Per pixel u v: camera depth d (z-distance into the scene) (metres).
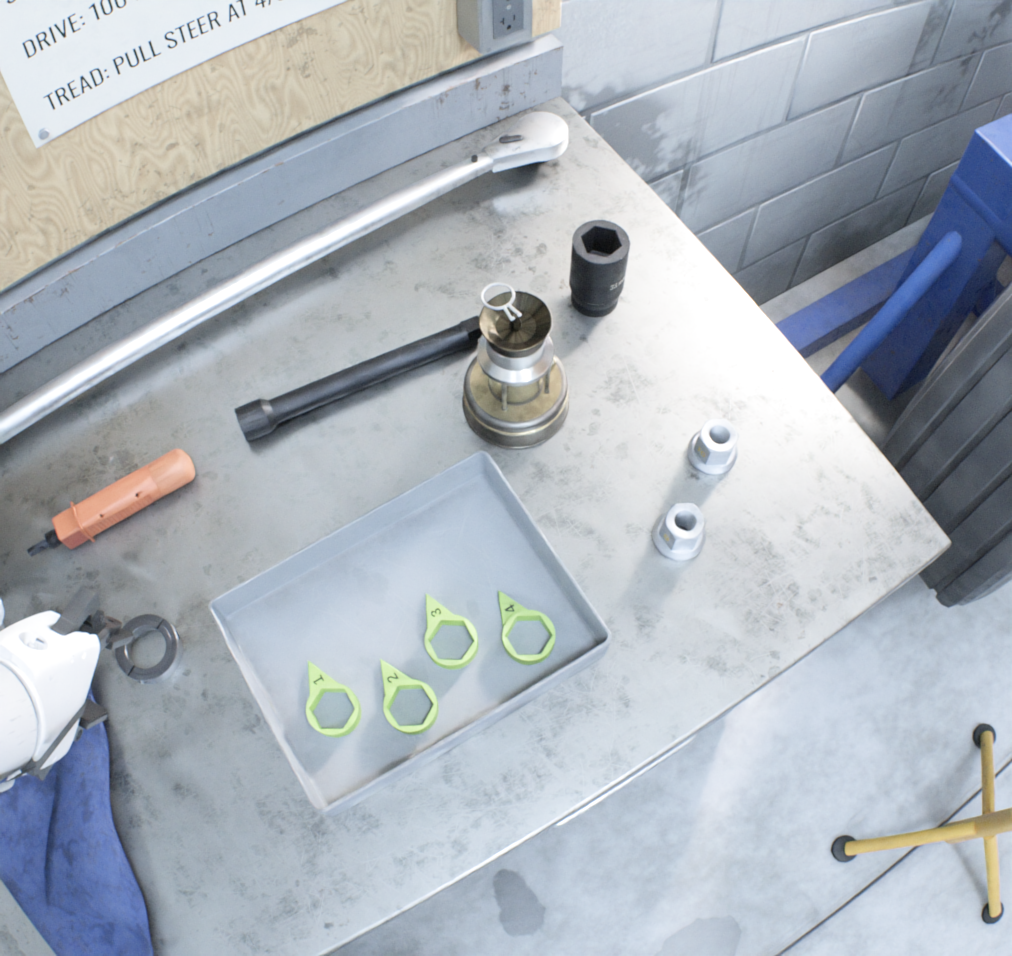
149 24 0.672
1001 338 0.930
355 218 0.905
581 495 0.823
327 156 0.922
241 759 0.722
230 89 0.788
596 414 0.858
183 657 0.758
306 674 0.751
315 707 0.738
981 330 0.952
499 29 0.842
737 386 0.871
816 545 0.802
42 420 0.858
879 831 1.521
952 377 0.996
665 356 0.885
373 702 0.741
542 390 0.826
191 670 0.754
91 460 0.839
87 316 0.901
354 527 0.771
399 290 0.919
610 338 0.894
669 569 0.793
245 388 0.871
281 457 0.840
